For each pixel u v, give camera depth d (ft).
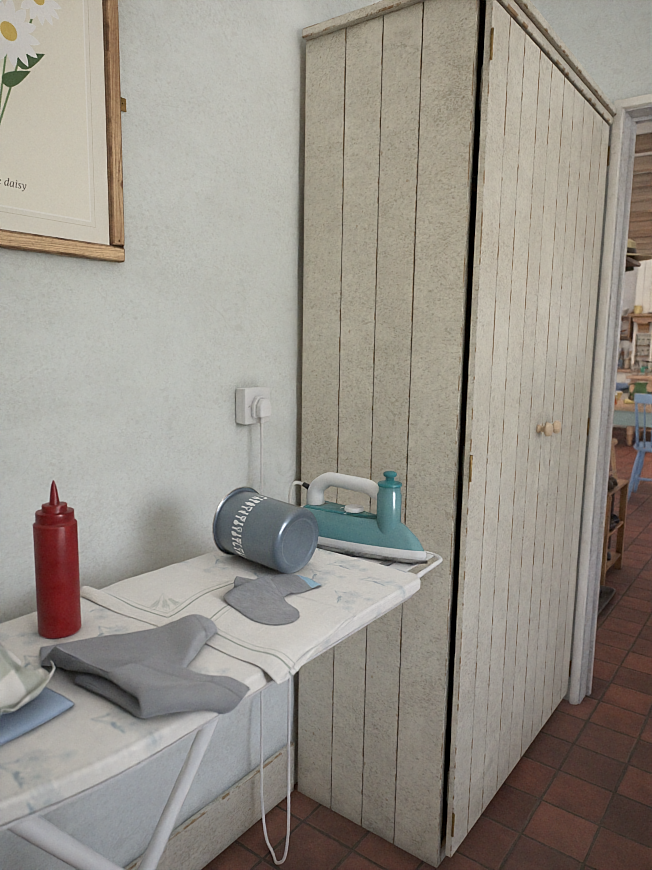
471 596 4.882
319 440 5.417
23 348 3.580
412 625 5.047
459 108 4.387
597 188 6.513
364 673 5.383
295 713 5.998
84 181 3.742
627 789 6.102
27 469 3.667
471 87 4.322
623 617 9.957
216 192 4.600
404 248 4.749
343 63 4.900
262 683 2.554
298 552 3.596
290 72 5.095
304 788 5.945
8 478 3.584
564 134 5.547
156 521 4.454
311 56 5.069
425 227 4.630
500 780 5.864
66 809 4.097
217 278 4.688
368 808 5.508
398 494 4.028
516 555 5.614
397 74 4.639
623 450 25.772
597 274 6.810
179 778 3.264
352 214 4.991
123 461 4.187
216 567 3.696
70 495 3.903
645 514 16.056
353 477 4.216
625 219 6.942
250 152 4.830
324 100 5.038
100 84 3.764
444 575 4.829
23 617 2.999
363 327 5.037
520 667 6.012
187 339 4.518
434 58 4.458
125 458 4.197
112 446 4.108
